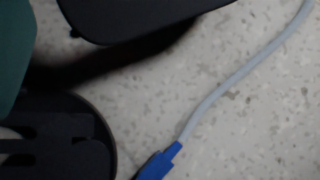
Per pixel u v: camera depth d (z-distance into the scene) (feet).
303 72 0.892
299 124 0.891
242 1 0.863
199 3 0.749
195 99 0.845
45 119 0.697
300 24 0.881
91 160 0.713
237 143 0.864
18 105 0.764
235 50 0.861
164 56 0.831
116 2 0.720
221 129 0.856
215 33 0.852
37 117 0.694
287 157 0.886
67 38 0.793
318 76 0.899
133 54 0.819
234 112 0.862
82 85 0.800
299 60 0.890
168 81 0.833
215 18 0.852
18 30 0.241
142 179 0.801
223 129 0.857
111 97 0.811
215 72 0.853
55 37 0.789
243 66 0.854
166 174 0.834
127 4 0.723
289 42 0.885
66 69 0.794
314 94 0.898
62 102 0.777
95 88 0.805
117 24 0.720
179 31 0.837
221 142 0.857
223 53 0.856
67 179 0.705
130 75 0.818
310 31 0.894
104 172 0.717
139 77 0.822
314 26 0.896
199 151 0.848
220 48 0.854
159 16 0.735
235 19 0.860
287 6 0.883
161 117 0.831
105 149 0.717
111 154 0.776
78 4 0.707
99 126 0.778
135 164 0.822
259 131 0.873
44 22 0.785
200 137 0.848
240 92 0.864
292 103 0.888
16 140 0.688
